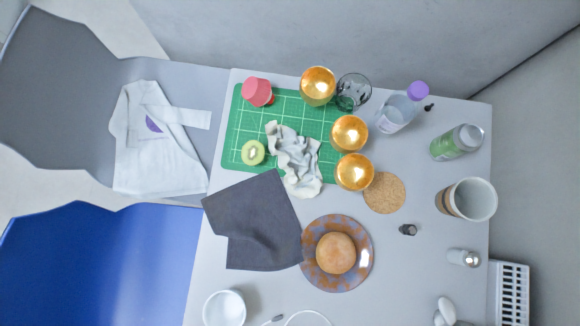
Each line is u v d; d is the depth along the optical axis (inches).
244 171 29.57
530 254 30.39
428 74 40.21
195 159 40.34
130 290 38.49
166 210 39.42
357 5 29.73
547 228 28.86
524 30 29.81
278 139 28.99
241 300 24.56
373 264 28.31
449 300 27.06
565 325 25.74
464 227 28.99
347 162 27.84
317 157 29.44
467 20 29.59
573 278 25.63
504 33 30.62
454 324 27.25
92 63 38.54
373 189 29.29
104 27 64.07
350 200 29.32
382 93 31.25
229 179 29.54
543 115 31.26
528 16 27.99
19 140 30.98
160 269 39.04
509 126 36.07
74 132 37.74
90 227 35.26
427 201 29.38
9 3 61.61
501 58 34.66
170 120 42.05
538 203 30.31
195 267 28.10
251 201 29.14
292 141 29.03
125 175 40.30
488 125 30.77
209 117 42.22
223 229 28.37
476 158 30.17
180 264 39.09
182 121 42.06
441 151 27.58
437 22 30.45
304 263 27.71
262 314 27.46
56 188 58.15
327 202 29.26
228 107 30.81
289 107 30.75
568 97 28.62
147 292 38.53
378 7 29.59
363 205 29.25
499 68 36.61
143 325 37.54
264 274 28.06
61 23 33.27
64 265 32.94
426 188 29.60
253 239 27.68
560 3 26.06
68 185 58.27
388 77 42.47
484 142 30.46
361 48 36.64
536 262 29.55
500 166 36.64
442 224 29.02
